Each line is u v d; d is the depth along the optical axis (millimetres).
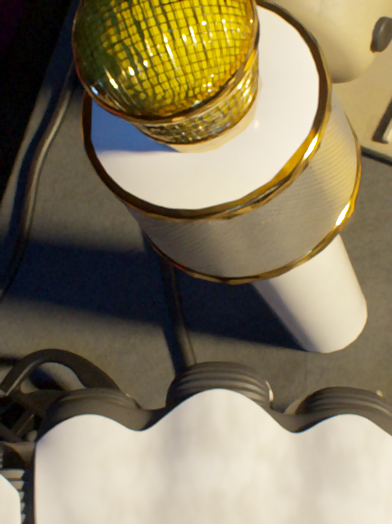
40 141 729
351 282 617
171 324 680
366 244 669
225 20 428
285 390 654
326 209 501
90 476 229
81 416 236
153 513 226
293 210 484
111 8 428
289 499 228
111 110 441
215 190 468
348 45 598
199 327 676
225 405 236
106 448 232
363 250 668
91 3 435
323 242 512
